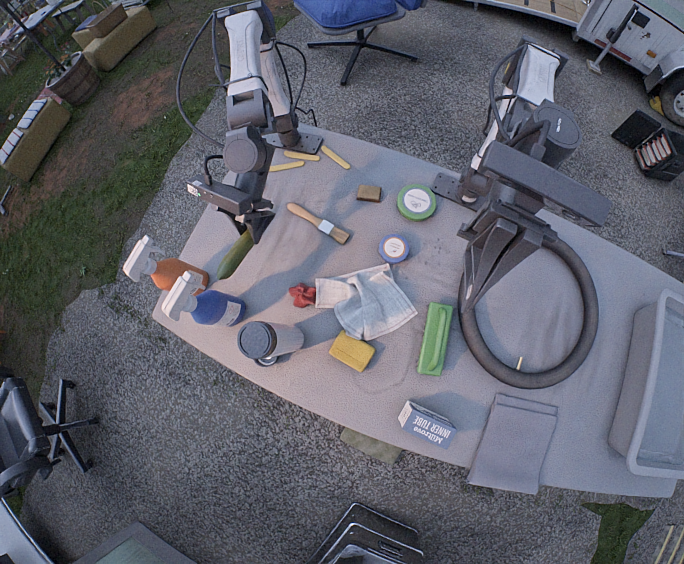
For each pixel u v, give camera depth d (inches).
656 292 25.45
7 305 54.36
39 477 38.21
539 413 22.05
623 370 23.02
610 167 64.79
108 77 84.58
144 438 45.62
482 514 40.97
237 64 15.71
